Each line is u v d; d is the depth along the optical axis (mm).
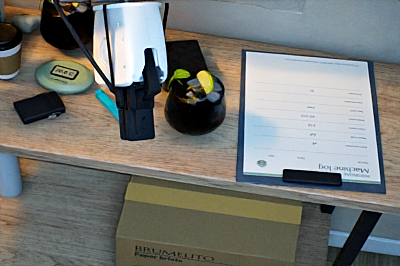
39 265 1745
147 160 1306
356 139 1365
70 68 1392
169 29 1505
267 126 1368
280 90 1423
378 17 1421
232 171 1306
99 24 944
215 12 1471
